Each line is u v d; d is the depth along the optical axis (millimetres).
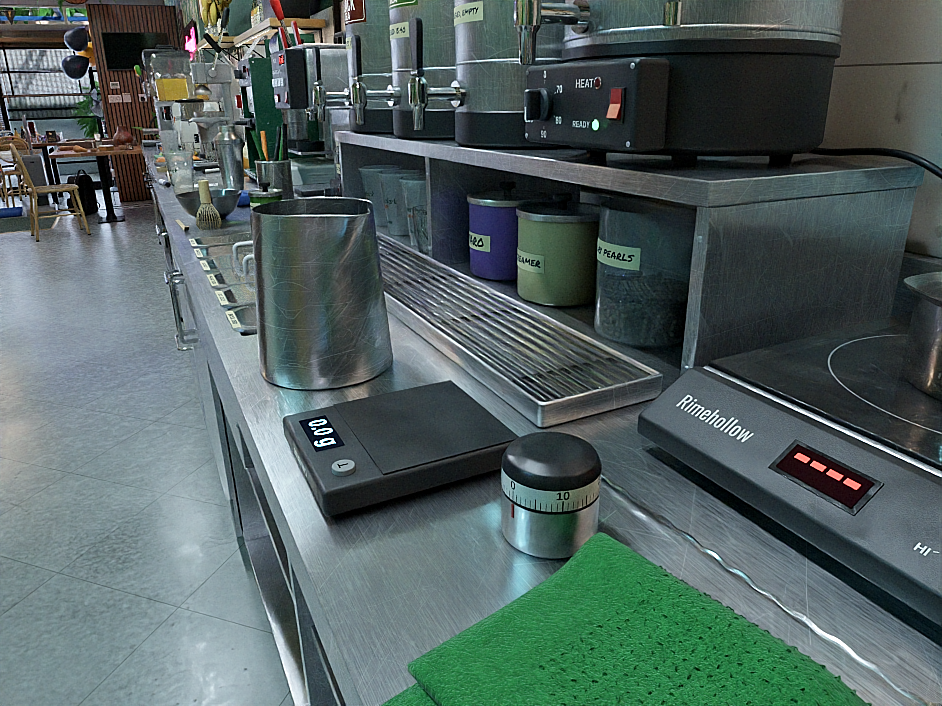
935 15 667
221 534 1885
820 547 385
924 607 332
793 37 578
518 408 588
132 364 3119
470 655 305
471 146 911
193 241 1312
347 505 443
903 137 718
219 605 1616
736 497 462
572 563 361
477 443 490
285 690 1379
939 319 450
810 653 330
